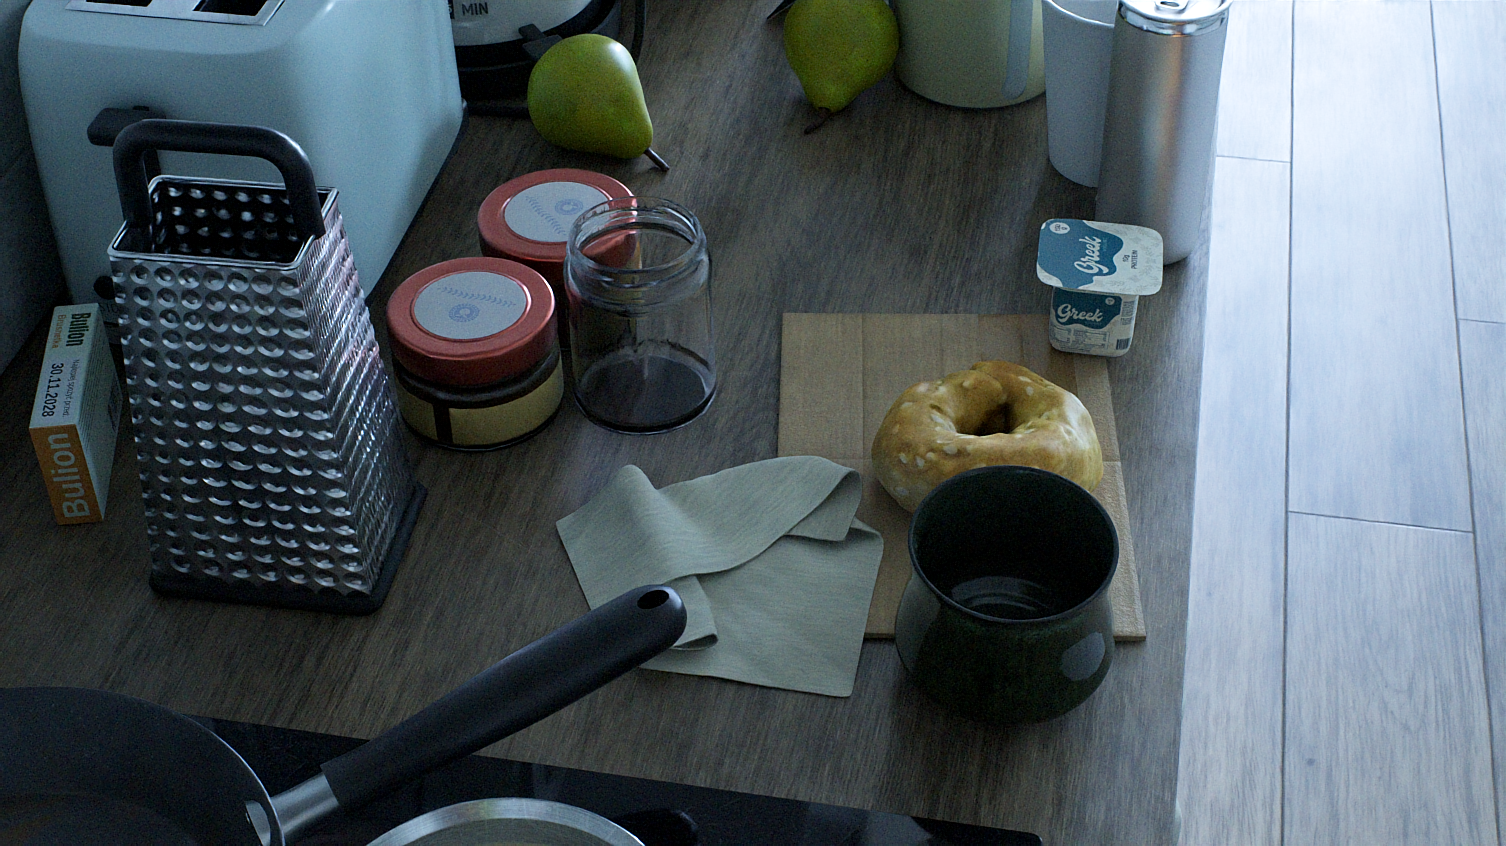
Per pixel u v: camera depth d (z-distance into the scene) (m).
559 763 0.930
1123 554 1.016
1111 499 1.046
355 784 0.854
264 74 1.029
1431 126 2.952
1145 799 0.909
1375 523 2.351
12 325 1.140
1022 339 1.142
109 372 1.094
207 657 0.981
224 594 1.002
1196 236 1.194
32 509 1.060
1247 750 2.108
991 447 0.999
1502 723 2.129
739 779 0.921
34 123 1.067
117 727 0.900
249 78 1.028
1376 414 2.491
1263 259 2.725
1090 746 0.932
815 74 1.300
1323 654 2.204
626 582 1.002
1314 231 2.769
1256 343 2.595
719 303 1.178
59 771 0.907
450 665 0.975
